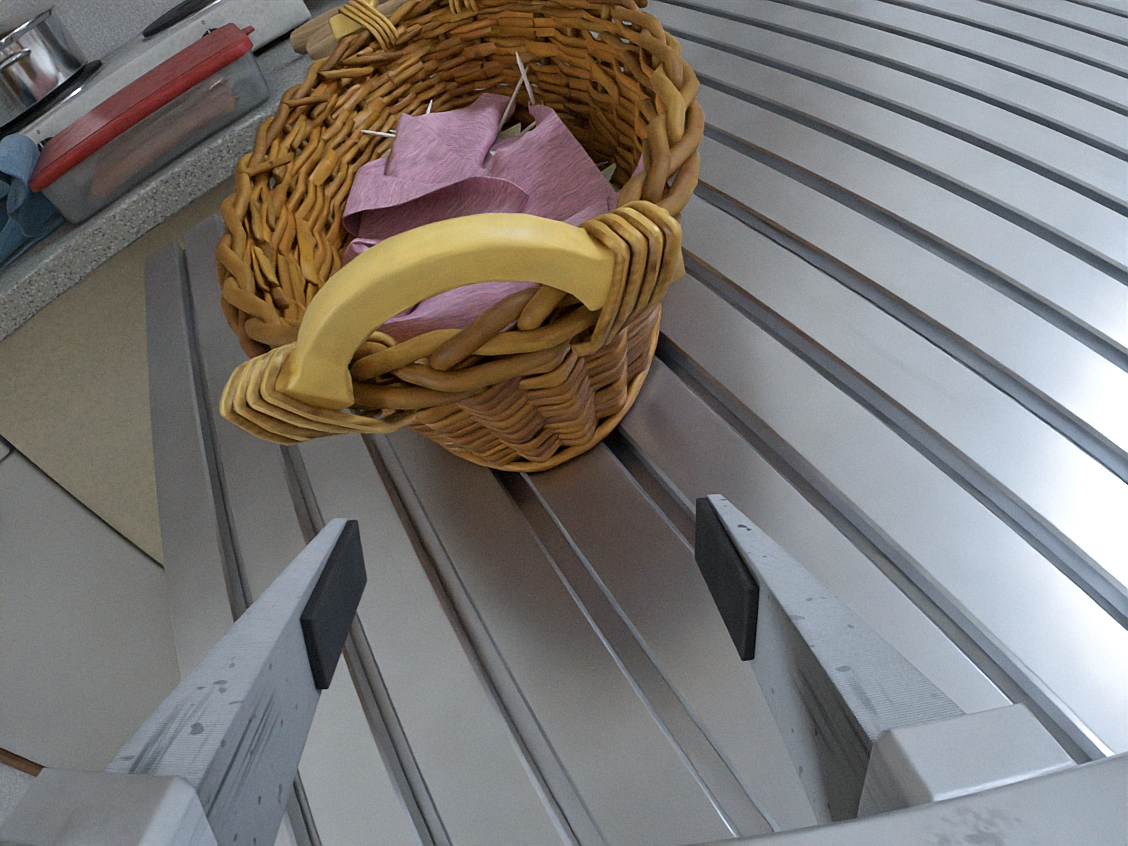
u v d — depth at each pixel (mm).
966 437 233
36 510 748
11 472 708
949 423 239
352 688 245
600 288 170
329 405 179
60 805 53
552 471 280
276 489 323
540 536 277
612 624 245
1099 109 321
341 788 221
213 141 610
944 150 334
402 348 182
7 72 684
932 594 211
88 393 707
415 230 150
